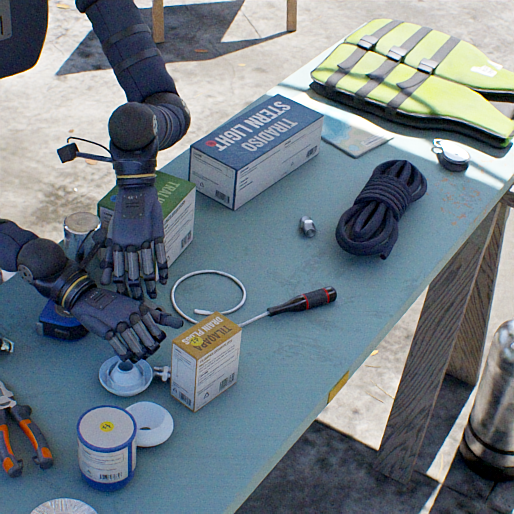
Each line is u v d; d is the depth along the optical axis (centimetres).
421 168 209.0
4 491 137.1
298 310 170.8
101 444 133.5
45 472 140.5
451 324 228.7
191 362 147.0
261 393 156.8
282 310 169.6
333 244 186.9
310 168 204.9
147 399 153.4
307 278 178.9
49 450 140.5
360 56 230.5
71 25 407.7
